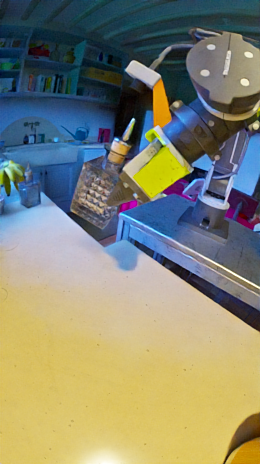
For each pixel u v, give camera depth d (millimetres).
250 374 186
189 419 135
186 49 1772
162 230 439
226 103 86
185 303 303
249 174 1456
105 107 2503
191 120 145
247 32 790
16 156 1478
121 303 283
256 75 68
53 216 474
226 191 404
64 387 153
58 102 1936
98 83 1973
